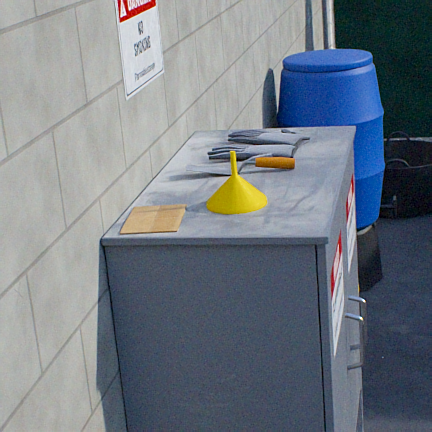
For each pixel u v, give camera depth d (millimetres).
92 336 1946
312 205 2085
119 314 2063
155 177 2402
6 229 1549
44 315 1700
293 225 1970
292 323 1987
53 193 1749
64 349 1793
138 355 2088
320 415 2046
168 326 2049
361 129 4123
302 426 2064
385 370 3662
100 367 1992
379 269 4493
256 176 2336
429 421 3291
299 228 1950
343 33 6086
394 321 4065
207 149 2627
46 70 1724
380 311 4171
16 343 1581
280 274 1955
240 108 3596
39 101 1690
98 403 1977
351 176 2662
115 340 2092
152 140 2403
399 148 5727
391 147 5733
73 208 1849
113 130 2098
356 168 4165
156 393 2111
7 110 1558
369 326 4039
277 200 2139
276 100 4511
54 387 1742
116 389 2094
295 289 1960
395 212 4401
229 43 3403
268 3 4307
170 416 2124
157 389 2107
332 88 4057
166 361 2079
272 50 4407
